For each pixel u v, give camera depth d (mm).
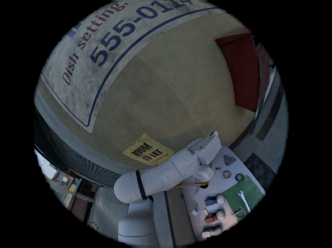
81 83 111
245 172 145
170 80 160
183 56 126
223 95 194
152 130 234
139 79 149
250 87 98
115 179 882
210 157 116
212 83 169
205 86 174
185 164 118
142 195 71
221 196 146
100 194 2740
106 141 238
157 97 180
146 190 80
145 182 93
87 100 143
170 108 201
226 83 169
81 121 172
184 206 237
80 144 234
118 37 75
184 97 188
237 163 221
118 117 193
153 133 242
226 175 232
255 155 307
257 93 80
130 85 153
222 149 368
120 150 275
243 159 437
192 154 132
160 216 153
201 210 160
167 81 160
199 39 93
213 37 80
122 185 79
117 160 323
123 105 177
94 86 130
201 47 108
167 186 95
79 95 126
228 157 286
